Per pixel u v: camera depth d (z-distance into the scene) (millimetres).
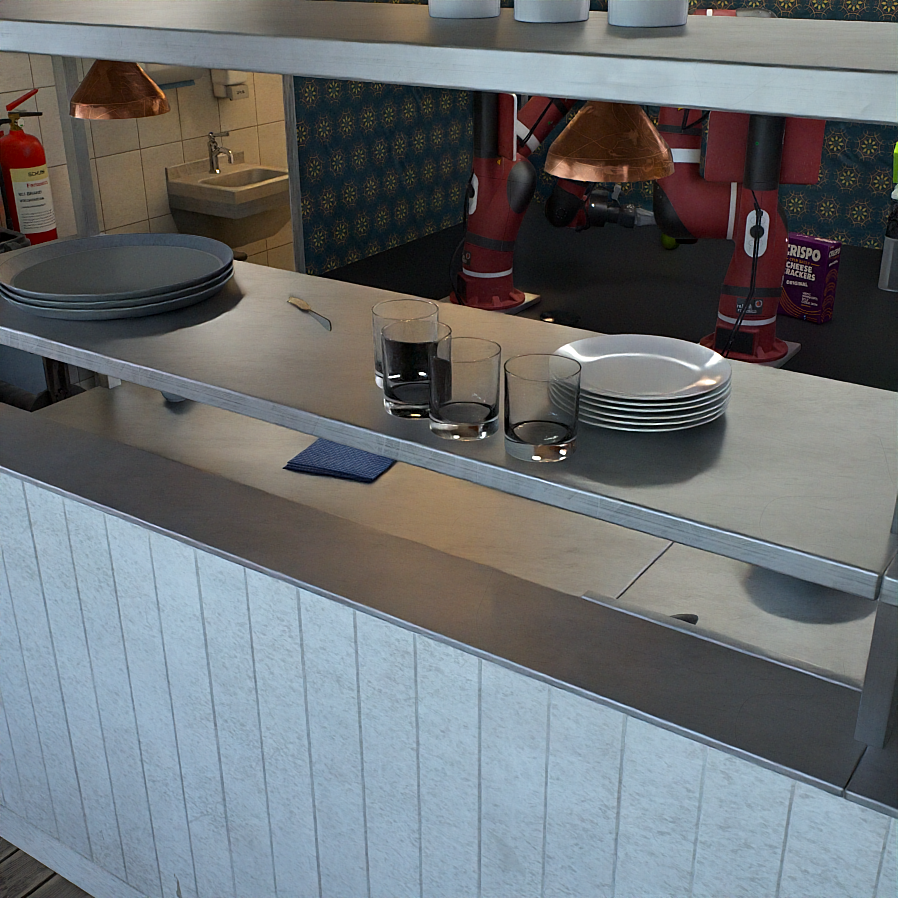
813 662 1393
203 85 4208
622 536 1681
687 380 1307
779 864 1242
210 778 1841
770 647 1422
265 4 1600
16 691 2119
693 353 1369
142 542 1715
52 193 3778
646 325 3005
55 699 2043
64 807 2175
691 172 2693
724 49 1004
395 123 3605
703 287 3310
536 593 1432
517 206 3000
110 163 3943
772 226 2624
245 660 1672
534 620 1377
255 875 1869
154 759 1921
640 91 973
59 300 1646
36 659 2030
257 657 1651
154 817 1992
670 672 1280
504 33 1163
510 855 1491
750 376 1440
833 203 3708
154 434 2029
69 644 1947
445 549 1650
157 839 2014
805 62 909
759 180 2580
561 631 1355
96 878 2191
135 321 1658
